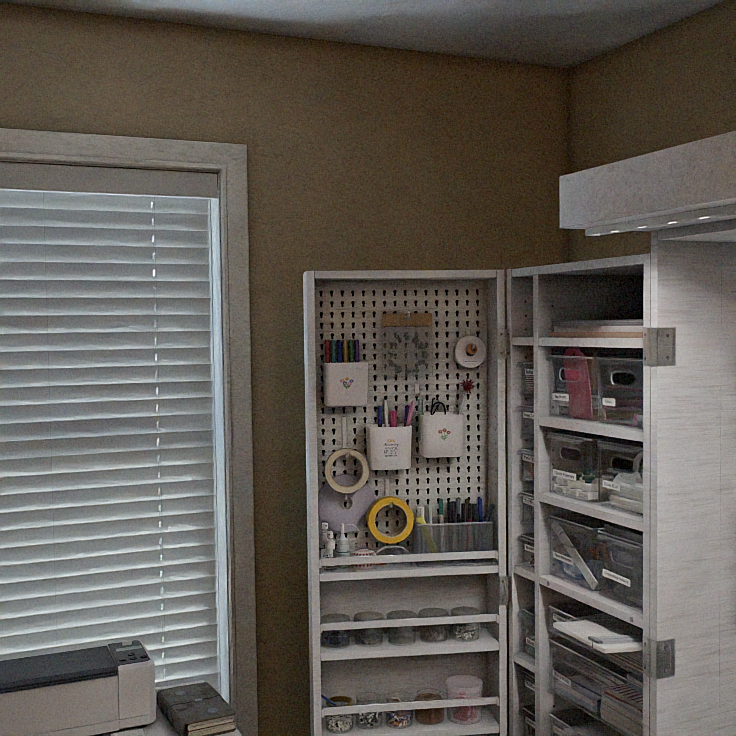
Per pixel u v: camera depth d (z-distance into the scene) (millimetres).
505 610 2182
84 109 2290
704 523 1746
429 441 2163
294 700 2570
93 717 2087
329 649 2157
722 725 1784
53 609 2355
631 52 2579
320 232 2546
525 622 2181
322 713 2139
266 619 2528
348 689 2259
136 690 2122
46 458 2324
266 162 2478
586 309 2086
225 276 2435
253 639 2498
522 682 2184
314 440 2106
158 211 2420
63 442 2342
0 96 2213
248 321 2458
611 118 2667
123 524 2409
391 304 2209
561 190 1618
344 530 2206
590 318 2091
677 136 2425
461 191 2714
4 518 2295
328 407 2201
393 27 2430
